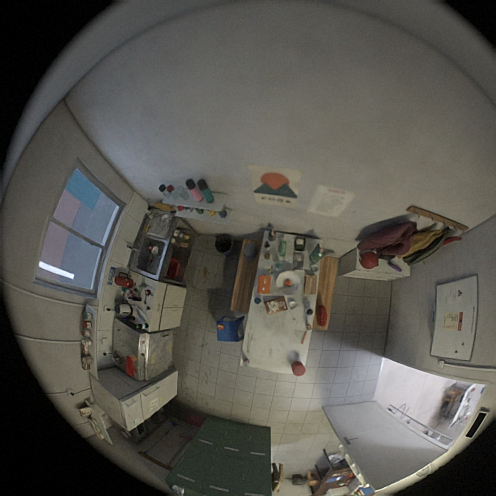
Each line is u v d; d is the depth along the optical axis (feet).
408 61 0.998
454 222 3.642
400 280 7.822
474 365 1.705
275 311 5.652
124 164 3.836
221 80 1.841
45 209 1.466
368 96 1.749
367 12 0.580
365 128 2.278
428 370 3.657
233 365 6.798
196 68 1.594
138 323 4.822
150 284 5.469
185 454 1.821
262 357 5.108
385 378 6.425
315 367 6.907
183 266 7.981
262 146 3.107
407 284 7.147
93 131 2.311
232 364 6.815
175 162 3.768
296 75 1.713
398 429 2.608
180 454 2.044
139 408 2.585
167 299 6.107
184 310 7.656
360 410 5.054
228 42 1.252
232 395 6.098
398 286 7.870
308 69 1.597
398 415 5.033
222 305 7.920
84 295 3.136
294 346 5.305
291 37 1.178
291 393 6.311
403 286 7.436
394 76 1.305
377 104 1.816
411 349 5.246
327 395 6.235
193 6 0.502
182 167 3.949
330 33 1.032
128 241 5.495
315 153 3.059
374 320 7.818
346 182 3.636
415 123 1.827
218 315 7.720
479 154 1.539
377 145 2.512
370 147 2.601
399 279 7.933
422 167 2.560
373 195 3.819
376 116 2.009
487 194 2.159
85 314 2.651
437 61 0.736
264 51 1.404
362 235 5.997
